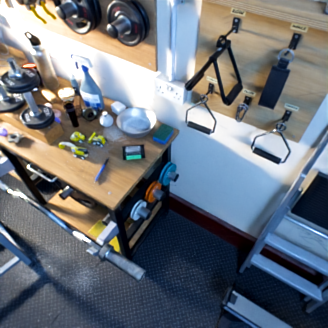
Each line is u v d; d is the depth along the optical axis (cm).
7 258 175.9
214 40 92.8
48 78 141.1
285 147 109.2
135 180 110.4
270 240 135.2
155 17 99.8
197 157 143.7
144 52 112.7
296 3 71.3
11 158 146.4
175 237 185.6
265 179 127.6
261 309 134.9
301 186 118.8
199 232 188.2
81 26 116.8
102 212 182.9
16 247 154.5
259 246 151.5
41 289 164.7
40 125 113.9
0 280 167.7
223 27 88.3
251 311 134.3
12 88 98.9
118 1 94.9
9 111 119.0
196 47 100.3
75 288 165.2
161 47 108.7
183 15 94.8
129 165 115.2
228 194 151.5
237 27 85.7
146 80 125.5
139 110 130.6
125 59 121.3
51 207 185.0
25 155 117.8
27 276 169.2
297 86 88.3
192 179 160.8
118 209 115.8
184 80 113.4
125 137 125.6
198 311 158.4
